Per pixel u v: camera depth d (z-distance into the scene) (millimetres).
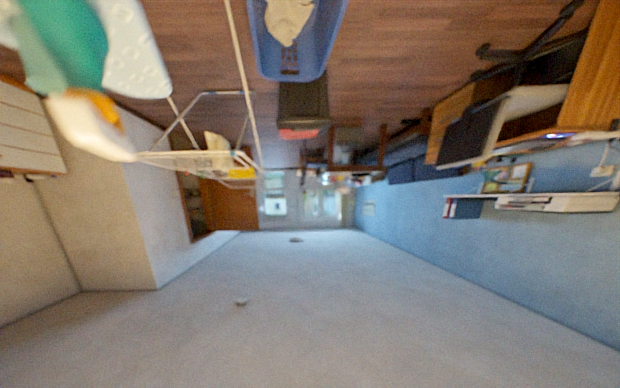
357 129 2384
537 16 941
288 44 1017
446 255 2436
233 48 1102
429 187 2689
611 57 899
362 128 2437
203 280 2302
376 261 2848
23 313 1621
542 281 1505
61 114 151
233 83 1435
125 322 1533
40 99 1518
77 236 1877
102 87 178
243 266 2752
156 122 2119
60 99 147
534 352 1163
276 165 5042
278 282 2205
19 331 1451
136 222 1839
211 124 2207
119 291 2064
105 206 1788
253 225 3601
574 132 1014
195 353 1209
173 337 1354
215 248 3657
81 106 152
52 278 1825
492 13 921
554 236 1427
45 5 137
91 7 157
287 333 1371
